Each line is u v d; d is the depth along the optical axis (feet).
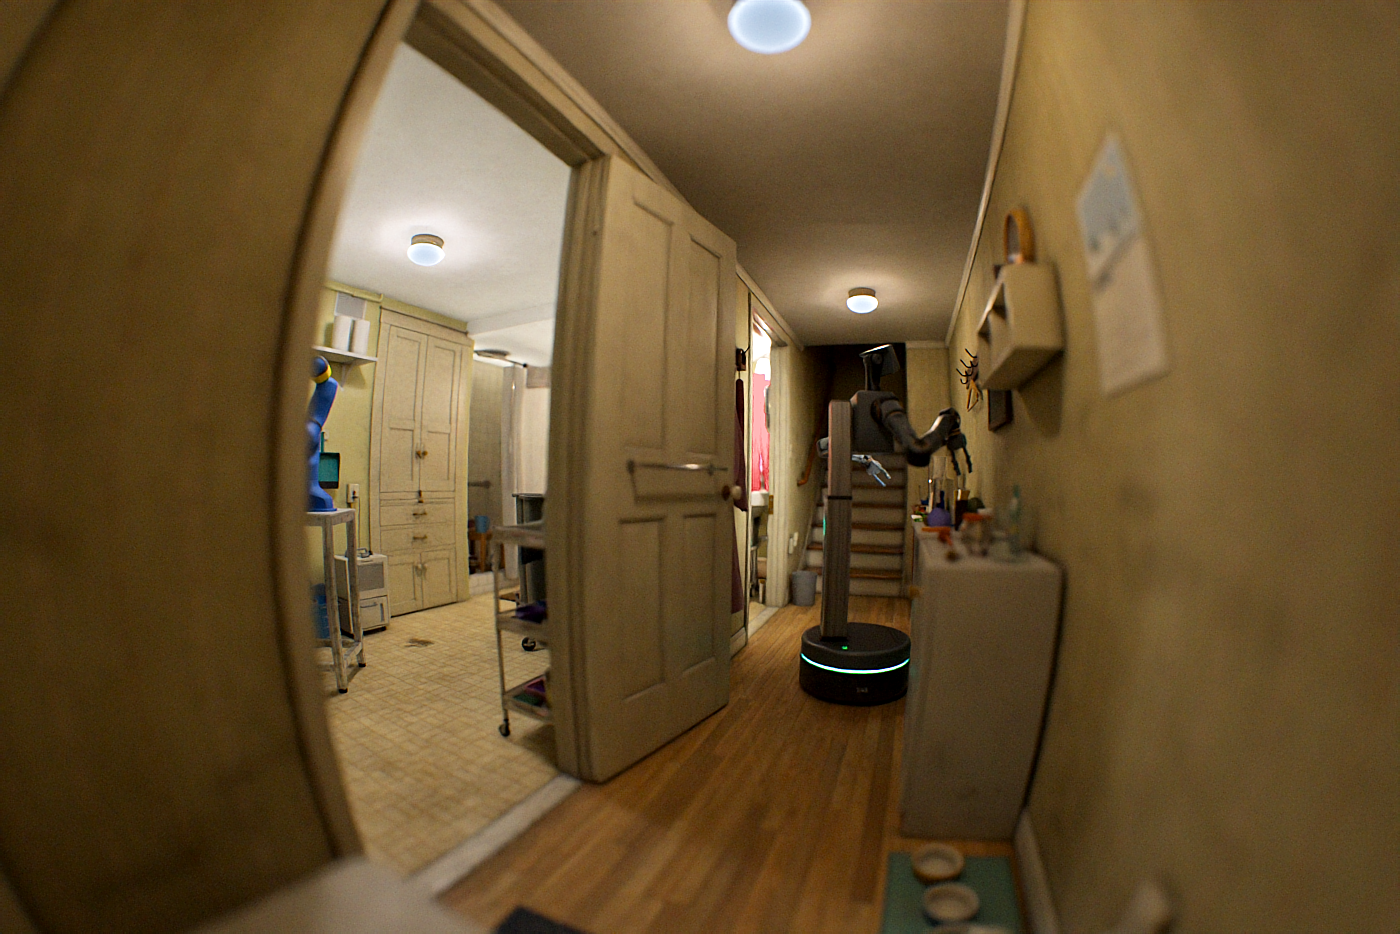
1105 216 2.249
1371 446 0.581
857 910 2.861
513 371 13.722
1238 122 0.859
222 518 1.732
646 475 5.318
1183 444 1.707
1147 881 1.282
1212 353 1.408
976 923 2.489
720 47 3.608
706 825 4.067
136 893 0.780
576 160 4.731
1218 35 0.739
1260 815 0.775
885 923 2.669
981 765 3.535
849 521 7.247
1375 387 0.548
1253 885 0.655
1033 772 3.409
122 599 1.188
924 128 4.546
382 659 7.341
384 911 1.360
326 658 6.890
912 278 8.971
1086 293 2.811
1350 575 0.646
